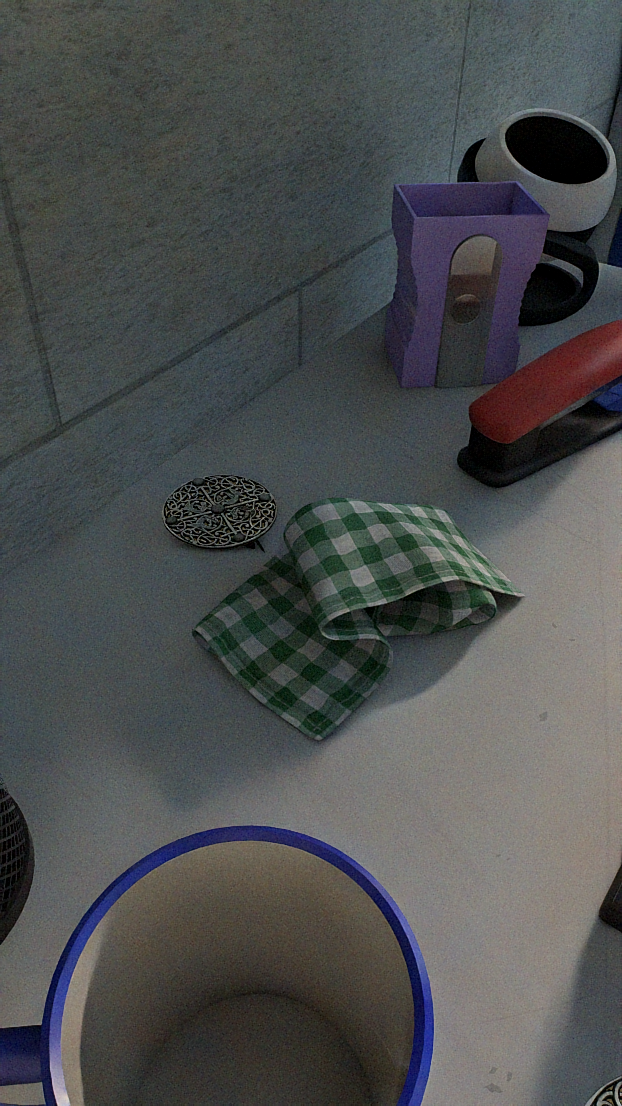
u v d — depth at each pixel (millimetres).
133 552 415
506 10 746
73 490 509
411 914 279
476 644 371
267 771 320
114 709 342
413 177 720
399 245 518
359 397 531
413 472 470
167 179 475
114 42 409
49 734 332
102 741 330
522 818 306
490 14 724
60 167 410
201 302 543
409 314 521
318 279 654
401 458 480
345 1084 235
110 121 425
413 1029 166
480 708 344
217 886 208
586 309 633
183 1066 238
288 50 519
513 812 308
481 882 287
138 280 486
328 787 315
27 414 454
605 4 945
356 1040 236
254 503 439
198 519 429
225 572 405
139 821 303
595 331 477
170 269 506
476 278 492
